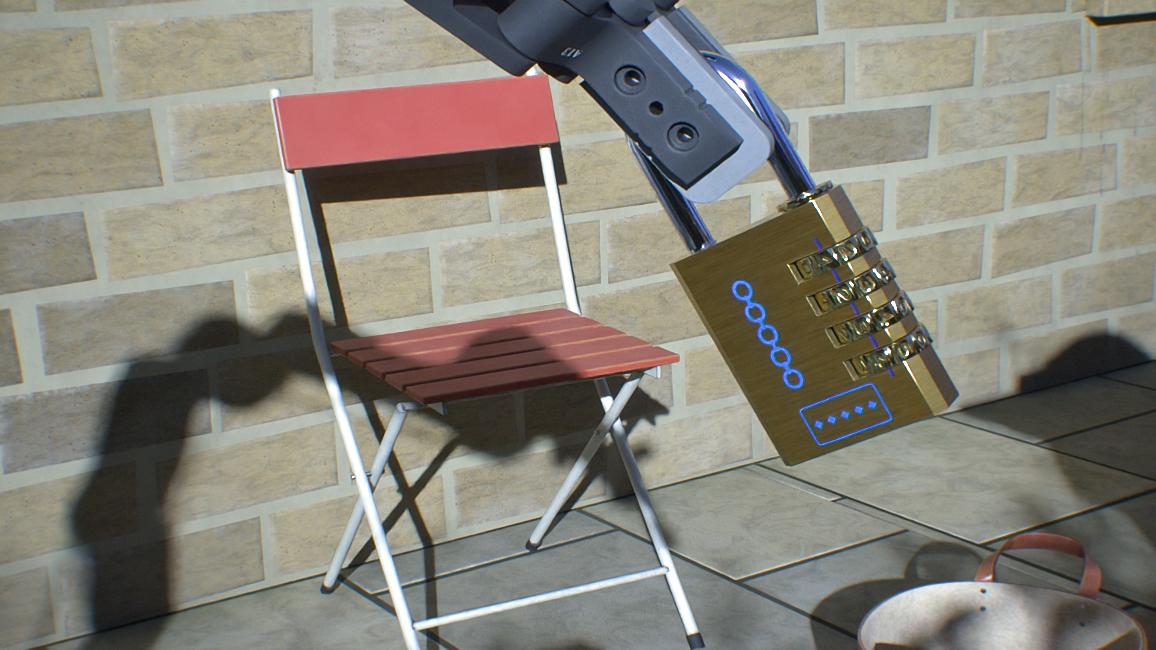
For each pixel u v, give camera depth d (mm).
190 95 2467
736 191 3055
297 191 2415
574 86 2822
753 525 2883
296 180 2584
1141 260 3707
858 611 2519
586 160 2860
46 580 2493
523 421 2901
